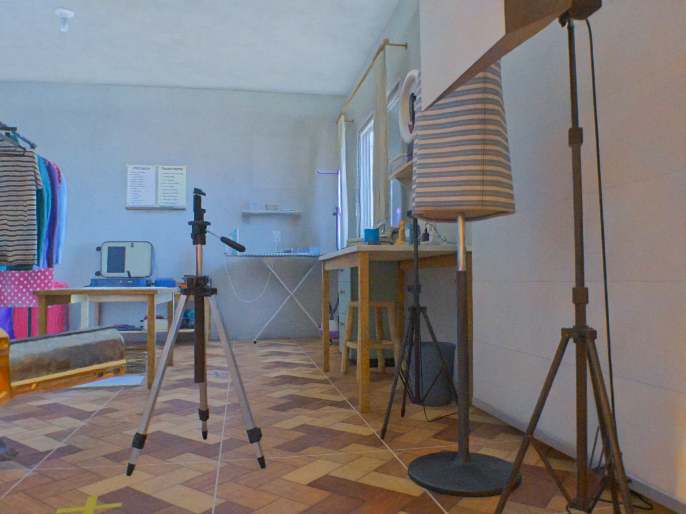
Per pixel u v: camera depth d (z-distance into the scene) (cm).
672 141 117.7
